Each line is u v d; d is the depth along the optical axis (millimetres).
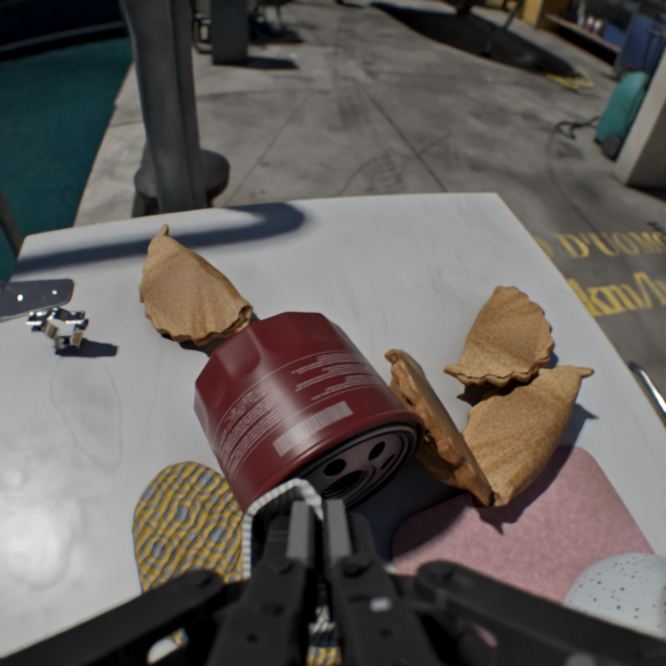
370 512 253
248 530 130
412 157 1703
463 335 349
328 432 177
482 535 243
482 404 295
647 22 3014
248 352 207
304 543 109
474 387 317
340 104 2015
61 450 255
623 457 286
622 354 1117
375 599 83
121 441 265
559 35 4734
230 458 194
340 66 2445
